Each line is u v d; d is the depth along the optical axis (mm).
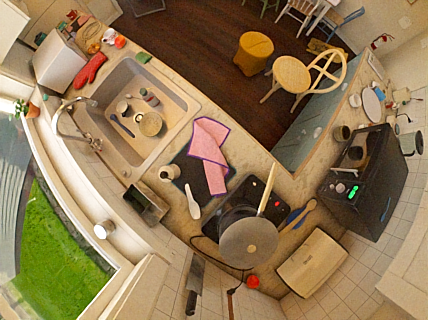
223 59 1662
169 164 722
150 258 459
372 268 380
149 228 614
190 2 1690
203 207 717
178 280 451
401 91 629
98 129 727
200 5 1688
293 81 1191
